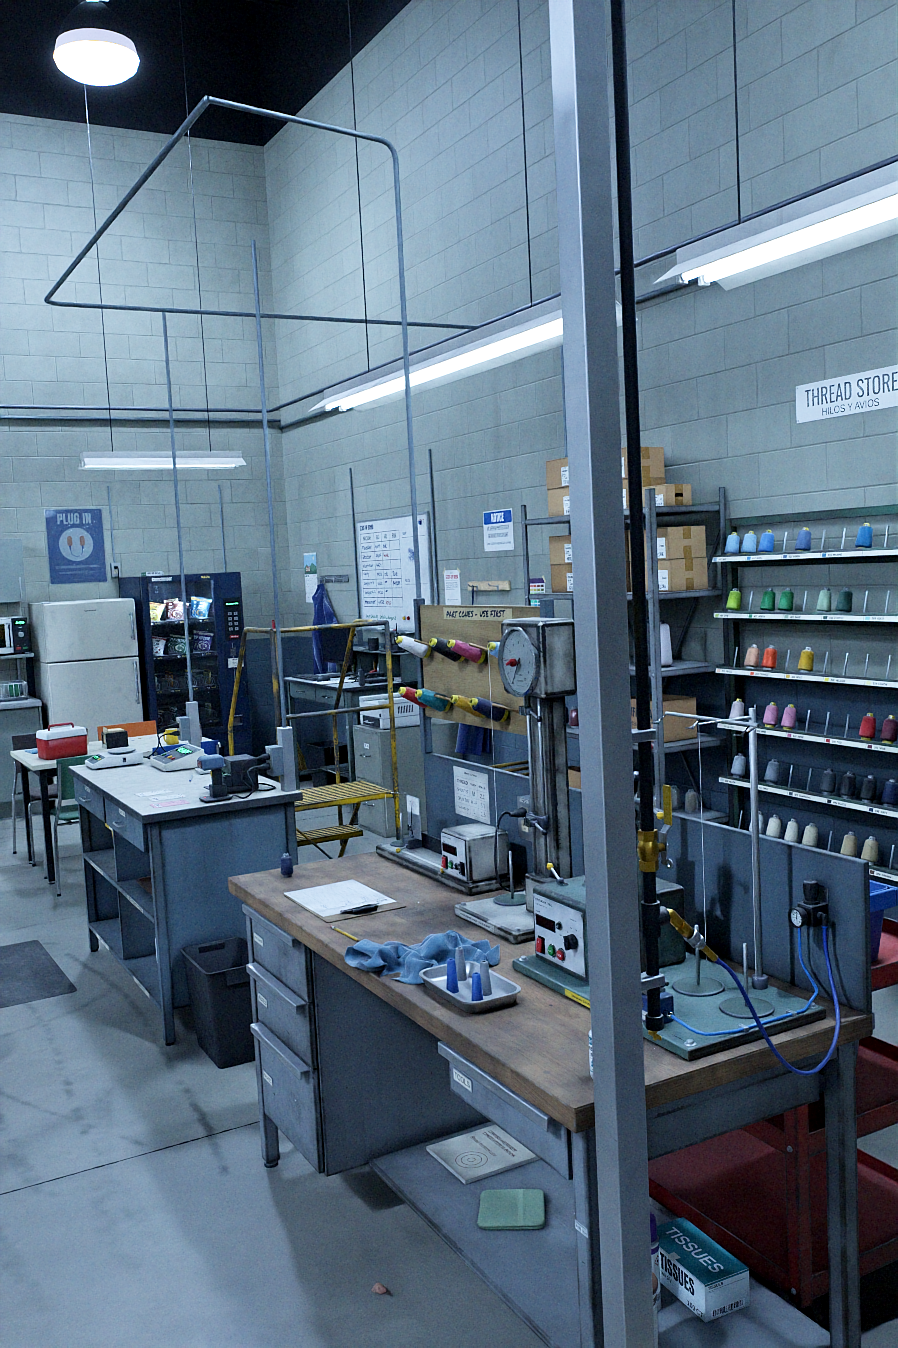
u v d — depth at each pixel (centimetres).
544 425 688.4
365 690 832.1
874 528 483.5
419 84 782.5
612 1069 183.7
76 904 662.4
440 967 256.7
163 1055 446.5
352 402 619.7
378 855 370.7
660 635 557.6
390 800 784.7
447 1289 293.5
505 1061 213.4
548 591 700.1
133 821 461.6
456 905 302.8
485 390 743.0
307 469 1012.3
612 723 179.5
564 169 174.0
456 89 741.7
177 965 455.9
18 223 942.8
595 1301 201.7
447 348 508.6
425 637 373.1
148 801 470.0
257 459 1048.5
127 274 985.7
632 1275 187.4
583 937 242.2
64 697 908.5
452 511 794.3
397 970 263.8
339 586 973.9
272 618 1063.6
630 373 180.2
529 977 255.6
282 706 474.0
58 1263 313.4
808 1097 230.0
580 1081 203.6
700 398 568.7
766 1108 224.7
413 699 367.2
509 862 303.2
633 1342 188.3
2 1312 293.5
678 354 579.9
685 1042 211.9
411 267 814.9
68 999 511.8
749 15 519.0
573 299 174.9
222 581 958.1
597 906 183.4
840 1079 227.5
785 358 518.2
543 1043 220.4
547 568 698.9
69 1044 461.8
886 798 471.7
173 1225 328.9
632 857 182.7
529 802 318.0
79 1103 409.1
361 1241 316.4
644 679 184.4
